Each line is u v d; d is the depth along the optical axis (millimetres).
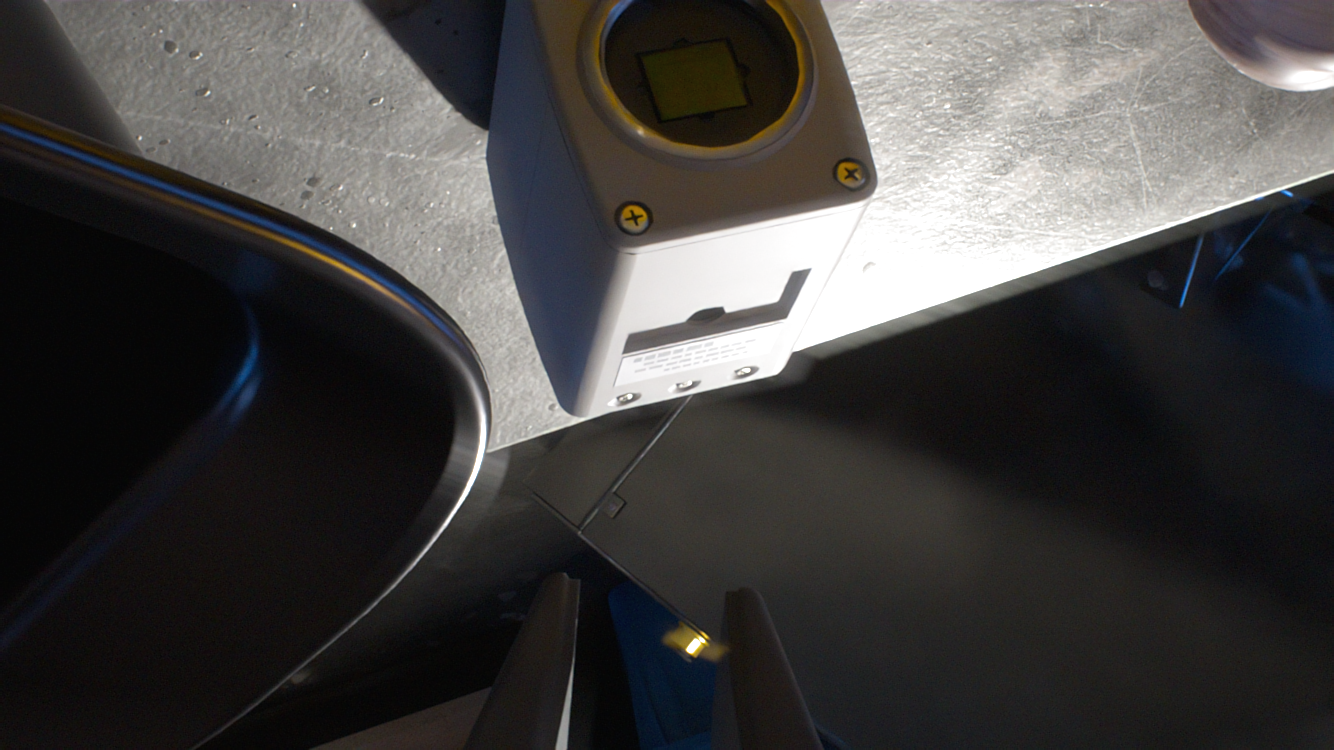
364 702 2267
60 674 281
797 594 1456
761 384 1564
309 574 273
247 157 307
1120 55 357
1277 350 1371
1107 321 1445
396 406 250
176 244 216
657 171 256
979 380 1472
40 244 274
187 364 255
